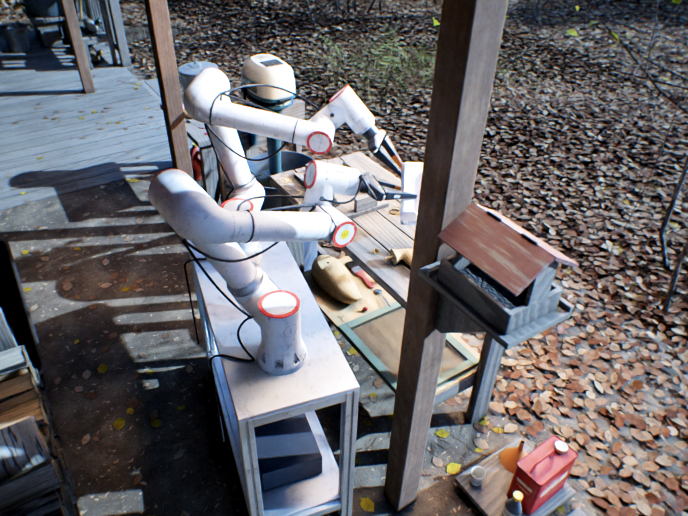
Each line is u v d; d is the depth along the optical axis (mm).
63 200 3832
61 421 2430
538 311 1236
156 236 3514
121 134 4634
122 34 5722
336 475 2075
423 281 1489
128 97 5249
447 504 2153
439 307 1523
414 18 7386
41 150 4396
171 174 1401
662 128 4886
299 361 1685
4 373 1995
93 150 4405
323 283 2645
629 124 4977
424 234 1420
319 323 1852
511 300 1283
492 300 1212
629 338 3192
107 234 3525
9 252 3034
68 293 3084
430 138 1284
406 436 1857
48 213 3704
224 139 1961
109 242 3458
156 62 2969
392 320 2526
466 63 1125
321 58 6555
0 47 6235
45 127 4723
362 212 2233
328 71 6223
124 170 4161
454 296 1313
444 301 1495
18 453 1654
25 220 3637
